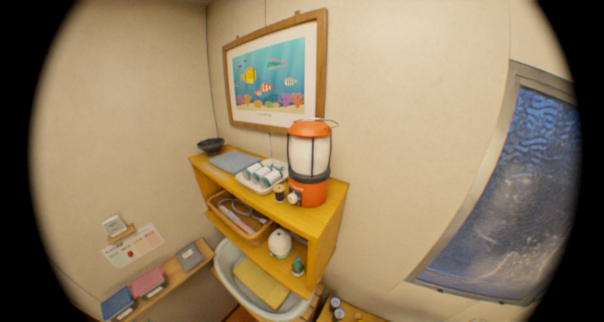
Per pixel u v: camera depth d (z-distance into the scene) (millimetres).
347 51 279
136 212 414
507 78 134
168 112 481
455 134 220
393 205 339
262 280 649
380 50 245
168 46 402
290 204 308
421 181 284
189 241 642
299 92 366
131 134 376
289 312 442
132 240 390
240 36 417
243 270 693
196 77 541
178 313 551
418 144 267
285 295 572
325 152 266
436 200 275
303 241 508
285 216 275
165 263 509
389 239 375
